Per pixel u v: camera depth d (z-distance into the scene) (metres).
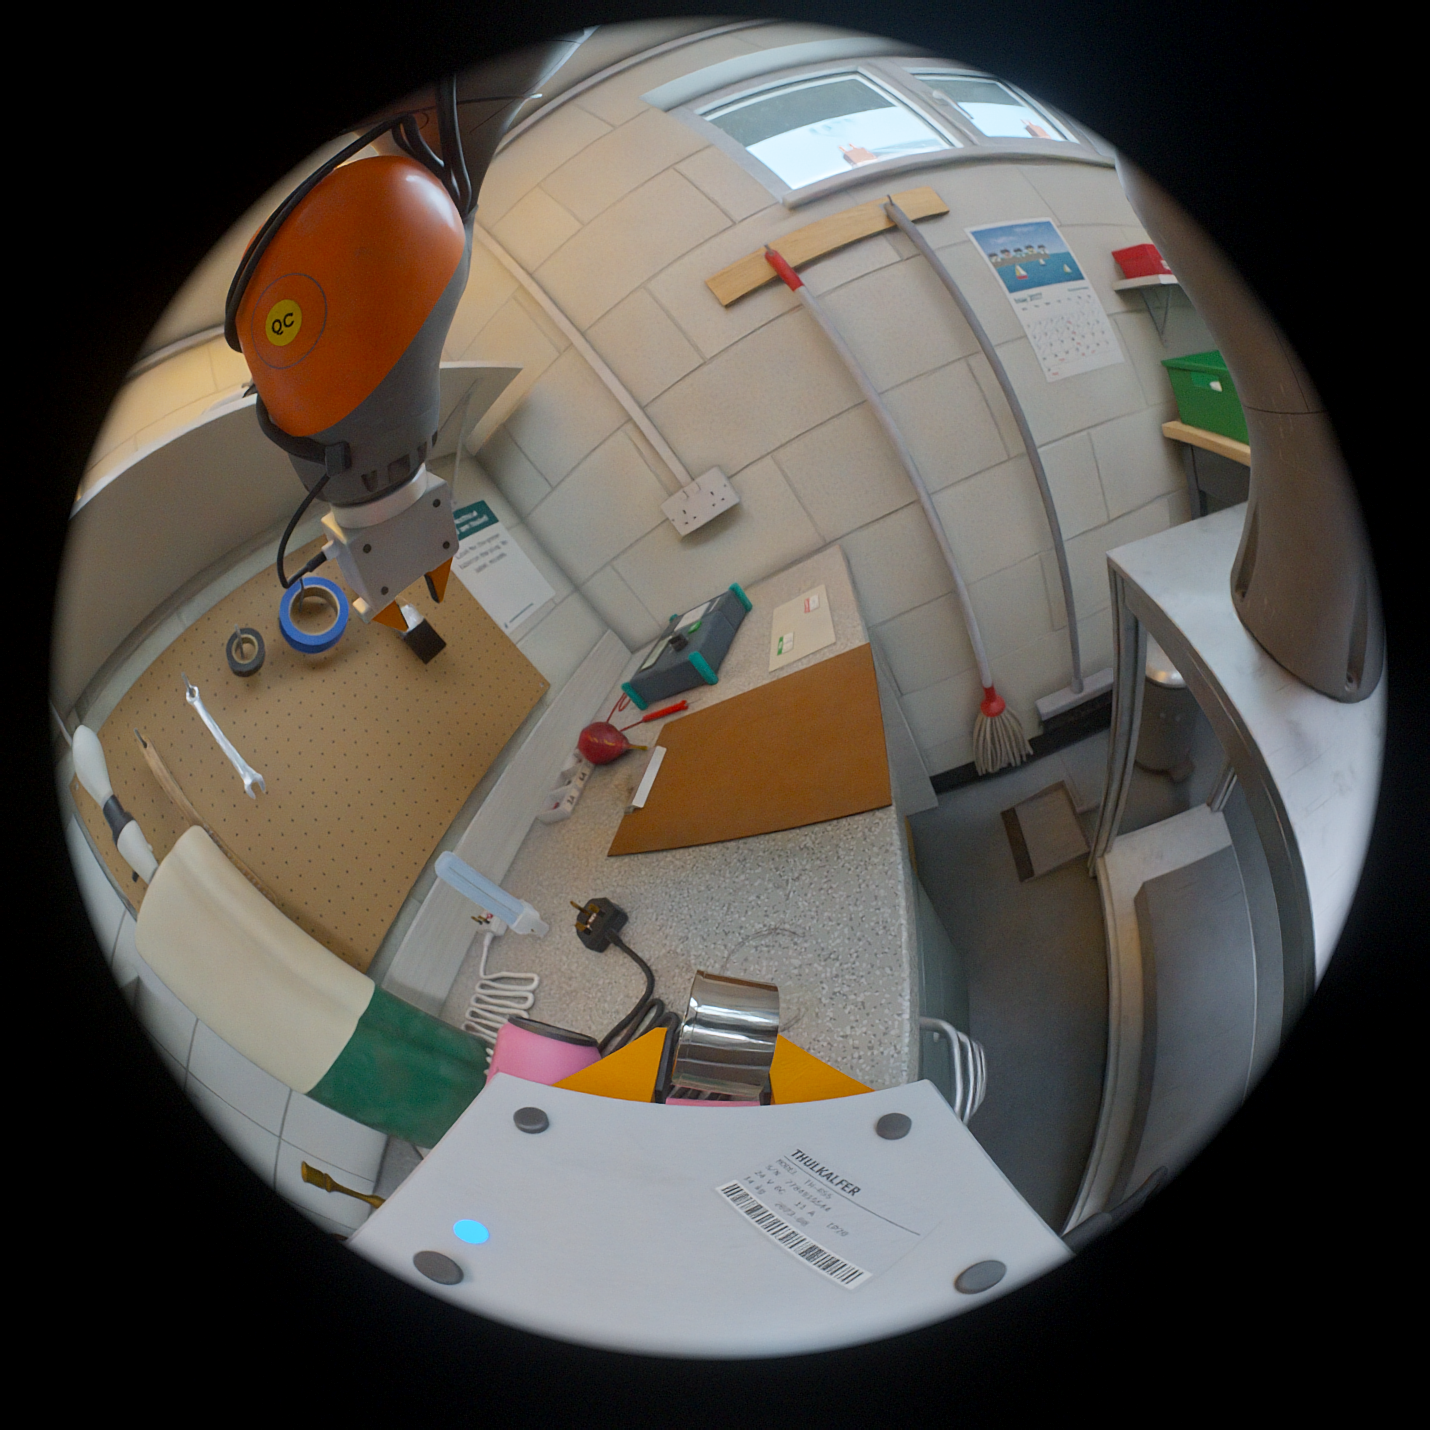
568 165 0.302
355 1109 0.108
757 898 0.286
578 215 0.407
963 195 0.253
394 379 0.116
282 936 0.159
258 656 0.282
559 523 0.875
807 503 0.759
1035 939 0.663
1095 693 0.766
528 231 0.424
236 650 0.261
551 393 0.683
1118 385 0.396
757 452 0.714
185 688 0.190
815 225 0.389
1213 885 0.281
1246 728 0.111
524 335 0.597
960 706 0.975
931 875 0.994
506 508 0.845
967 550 0.737
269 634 0.325
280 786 0.298
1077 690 0.790
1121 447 0.477
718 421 0.688
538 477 0.809
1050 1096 0.336
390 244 0.052
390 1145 0.151
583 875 0.436
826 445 0.680
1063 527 0.638
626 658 1.020
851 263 0.438
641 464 0.765
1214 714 0.160
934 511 0.662
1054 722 0.893
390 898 0.378
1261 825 0.083
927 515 0.673
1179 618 0.203
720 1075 0.067
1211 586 0.181
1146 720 0.646
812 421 0.656
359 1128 0.140
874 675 0.402
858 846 0.271
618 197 0.379
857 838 0.277
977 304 0.422
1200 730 0.606
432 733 0.530
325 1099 0.092
